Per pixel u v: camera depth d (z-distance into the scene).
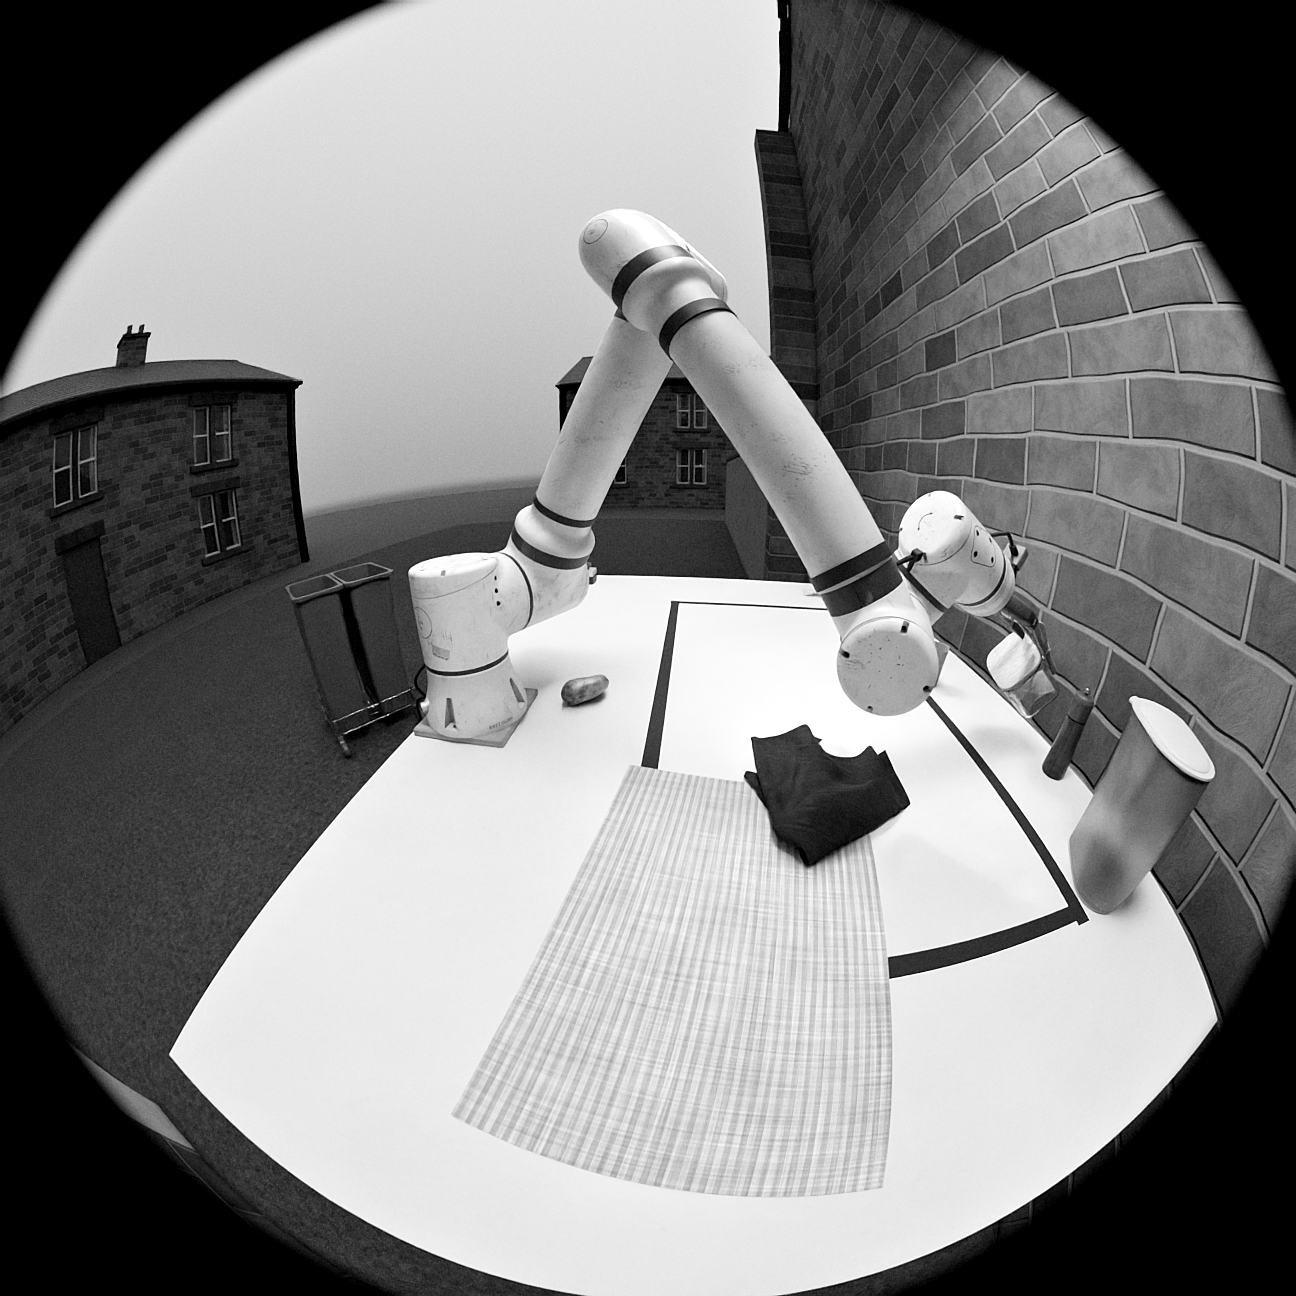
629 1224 0.099
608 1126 0.190
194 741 1.751
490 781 0.608
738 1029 0.276
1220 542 0.188
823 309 2.369
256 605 4.819
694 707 0.810
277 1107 0.110
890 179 0.868
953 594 0.410
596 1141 0.176
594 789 0.600
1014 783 0.523
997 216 0.452
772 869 0.454
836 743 0.685
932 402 1.247
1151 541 0.382
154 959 0.486
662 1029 0.281
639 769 0.640
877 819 0.490
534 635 1.159
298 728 2.054
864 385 1.916
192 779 1.442
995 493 0.958
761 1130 0.178
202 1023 0.141
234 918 0.856
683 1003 0.306
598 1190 0.131
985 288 0.695
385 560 7.136
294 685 2.553
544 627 1.216
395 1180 0.096
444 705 0.676
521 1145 0.164
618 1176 0.144
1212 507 0.192
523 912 0.403
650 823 0.535
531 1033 0.271
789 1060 0.238
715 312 0.335
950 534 0.368
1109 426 0.433
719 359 0.343
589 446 0.607
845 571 0.354
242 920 0.865
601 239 0.327
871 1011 0.266
